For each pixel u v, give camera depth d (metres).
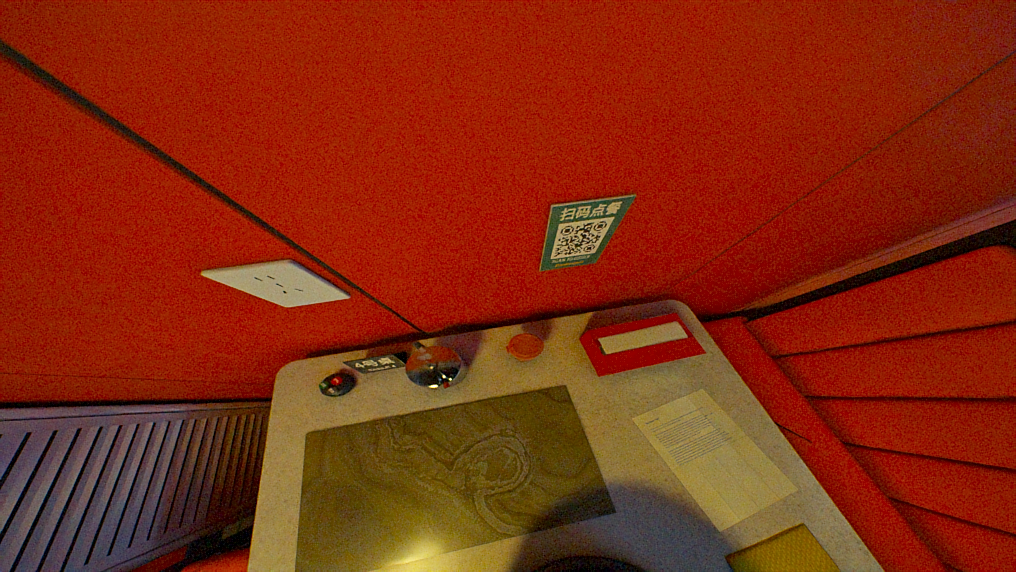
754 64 0.139
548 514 0.345
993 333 0.419
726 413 0.409
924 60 0.154
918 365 0.500
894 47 0.144
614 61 0.126
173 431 0.642
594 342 0.402
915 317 0.487
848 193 0.286
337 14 0.096
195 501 0.642
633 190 0.218
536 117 0.145
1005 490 0.447
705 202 0.253
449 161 0.161
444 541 0.331
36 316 0.235
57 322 0.250
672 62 0.131
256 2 0.090
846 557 0.325
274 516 0.346
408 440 0.388
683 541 0.333
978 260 0.414
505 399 0.417
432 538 0.333
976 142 0.239
